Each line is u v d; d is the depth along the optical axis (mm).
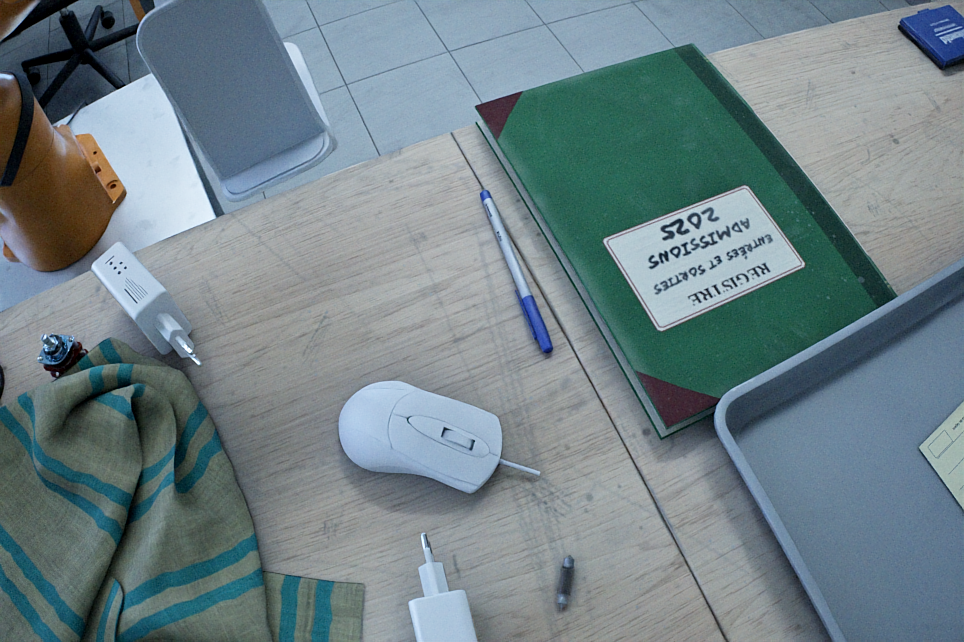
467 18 2102
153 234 825
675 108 602
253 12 335
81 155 783
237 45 345
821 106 632
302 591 438
